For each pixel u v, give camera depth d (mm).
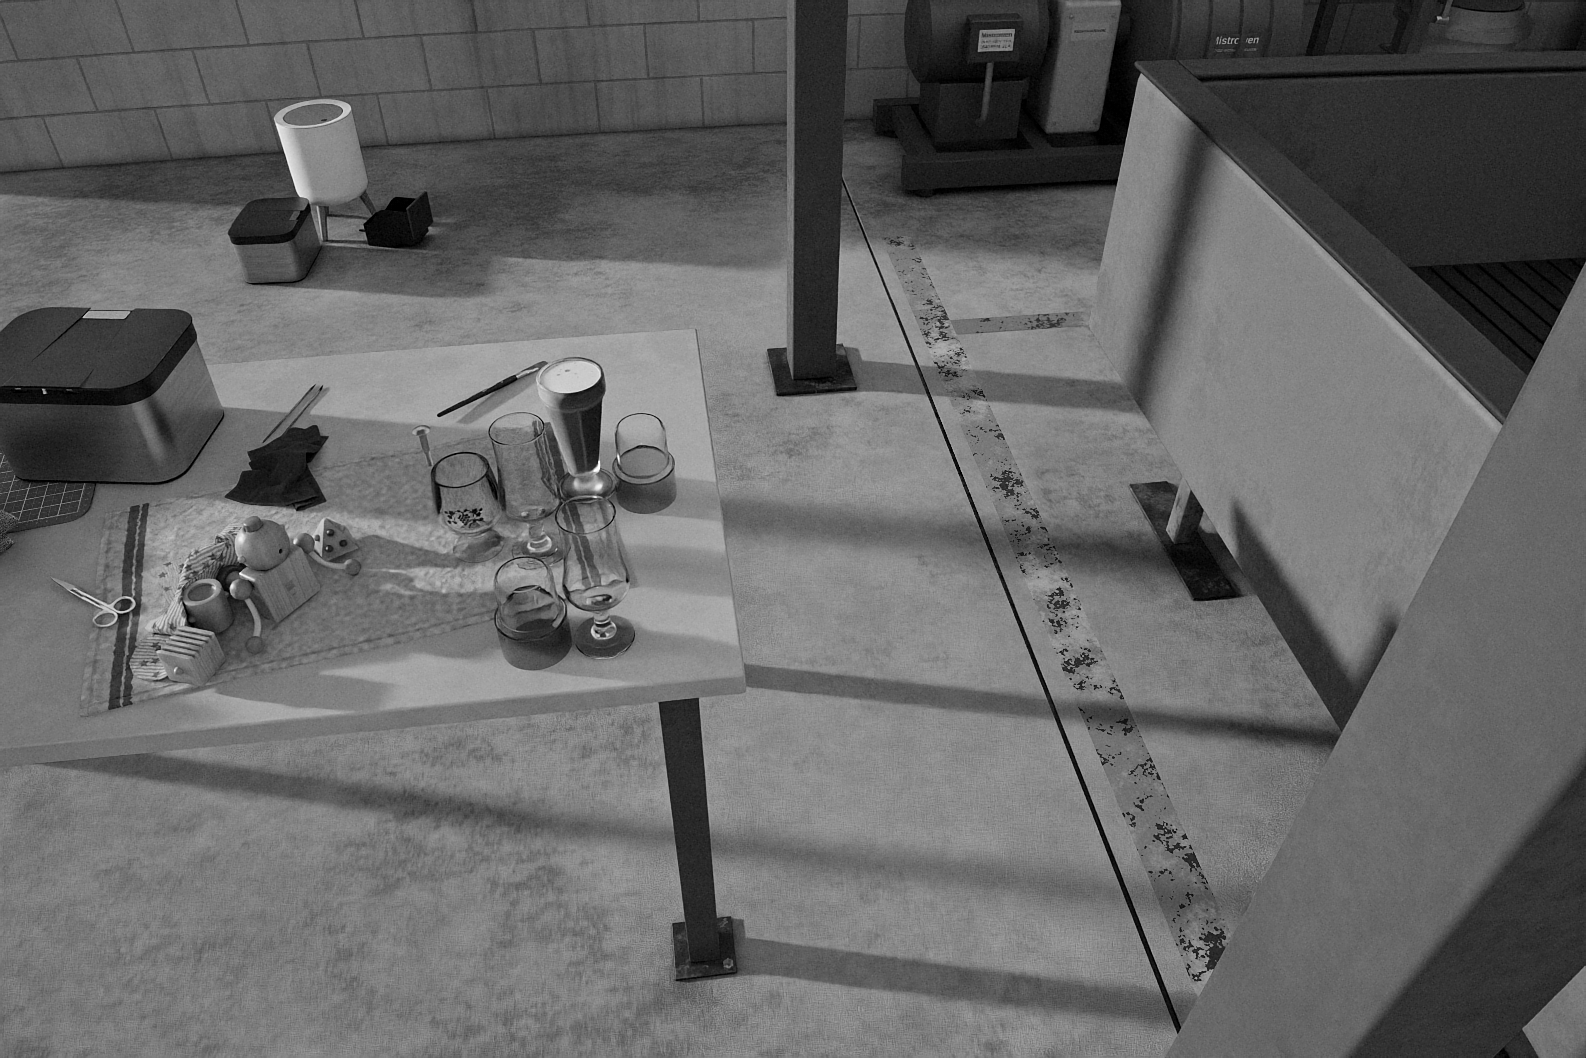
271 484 1530
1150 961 1829
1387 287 1490
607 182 4015
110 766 2100
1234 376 1890
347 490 1529
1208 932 1862
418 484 1538
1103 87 3932
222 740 1244
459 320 3306
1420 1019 608
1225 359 1915
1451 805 527
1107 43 3828
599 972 1808
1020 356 3174
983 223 3788
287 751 2132
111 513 1491
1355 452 1571
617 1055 1707
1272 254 1736
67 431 1479
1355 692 1620
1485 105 2215
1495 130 2256
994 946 1845
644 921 1876
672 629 1344
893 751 2143
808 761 2125
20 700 1253
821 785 2084
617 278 3494
